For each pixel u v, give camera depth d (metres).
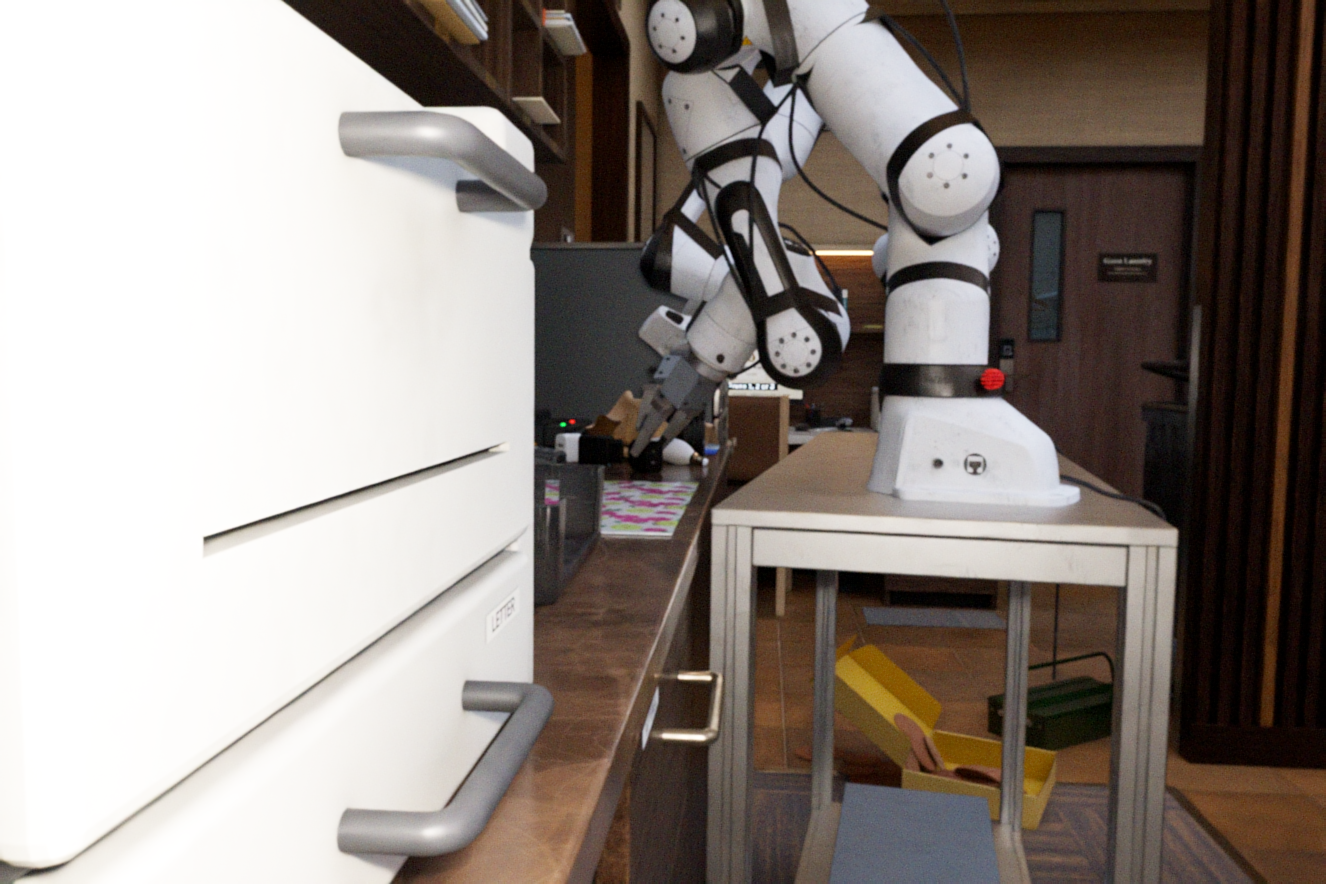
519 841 0.340
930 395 1.112
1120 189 5.053
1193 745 2.810
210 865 0.185
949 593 4.607
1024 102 4.995
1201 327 2.792
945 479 1.105
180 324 0.172
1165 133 4.947
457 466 0.340
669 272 1.610
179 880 0.175
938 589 4.543
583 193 4.246
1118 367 5.116
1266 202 2.700
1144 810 0.940
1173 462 3.106
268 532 0.209
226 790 0.194
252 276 0.196
